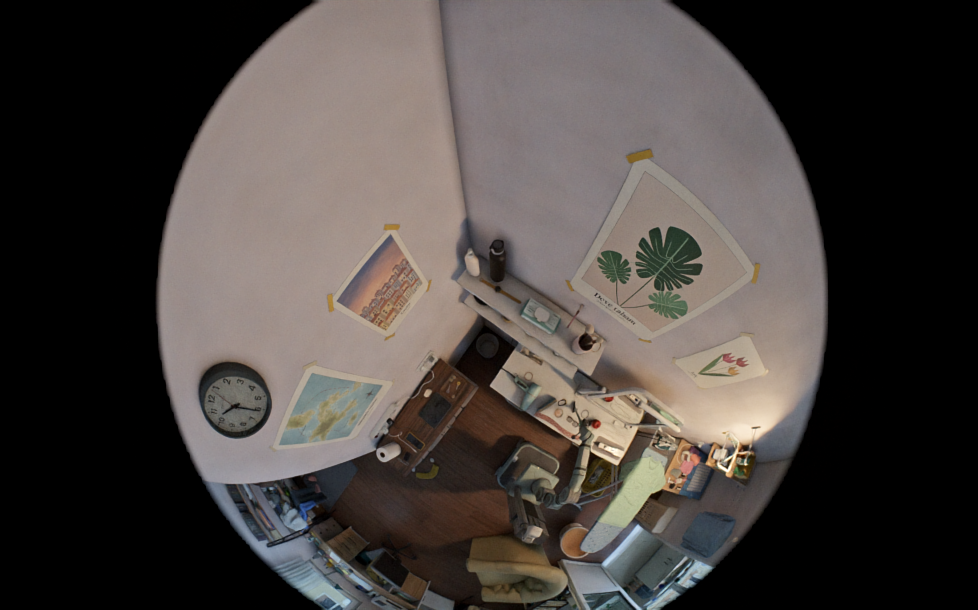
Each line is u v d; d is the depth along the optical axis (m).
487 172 0.612
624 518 0.910
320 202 0.324
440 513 1.643
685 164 0.221
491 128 0.457
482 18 0.160
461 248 1.030
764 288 0.174
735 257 0.233
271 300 0.299
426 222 0.701
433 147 0.512
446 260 0.971
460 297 1.369
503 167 0.558
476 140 0.520
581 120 0.310
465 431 2.060
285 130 0.147
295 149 0.196
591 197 0.459
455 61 0.297
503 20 0.156
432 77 0.324
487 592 0.736
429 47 0.238
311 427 0.571
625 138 0.280
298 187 0.253
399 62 0.229
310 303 0.424
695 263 0.349
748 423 0.345
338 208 0.377
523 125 0.401
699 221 0.275
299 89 0.108
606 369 1.205
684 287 0.422
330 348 0.563
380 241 0.563
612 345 0.940
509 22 0.159
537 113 0.353
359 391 0.836
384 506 1.613
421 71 0.289
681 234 0.337
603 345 0.937
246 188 0.135
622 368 1.045
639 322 0.676
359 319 0.644
